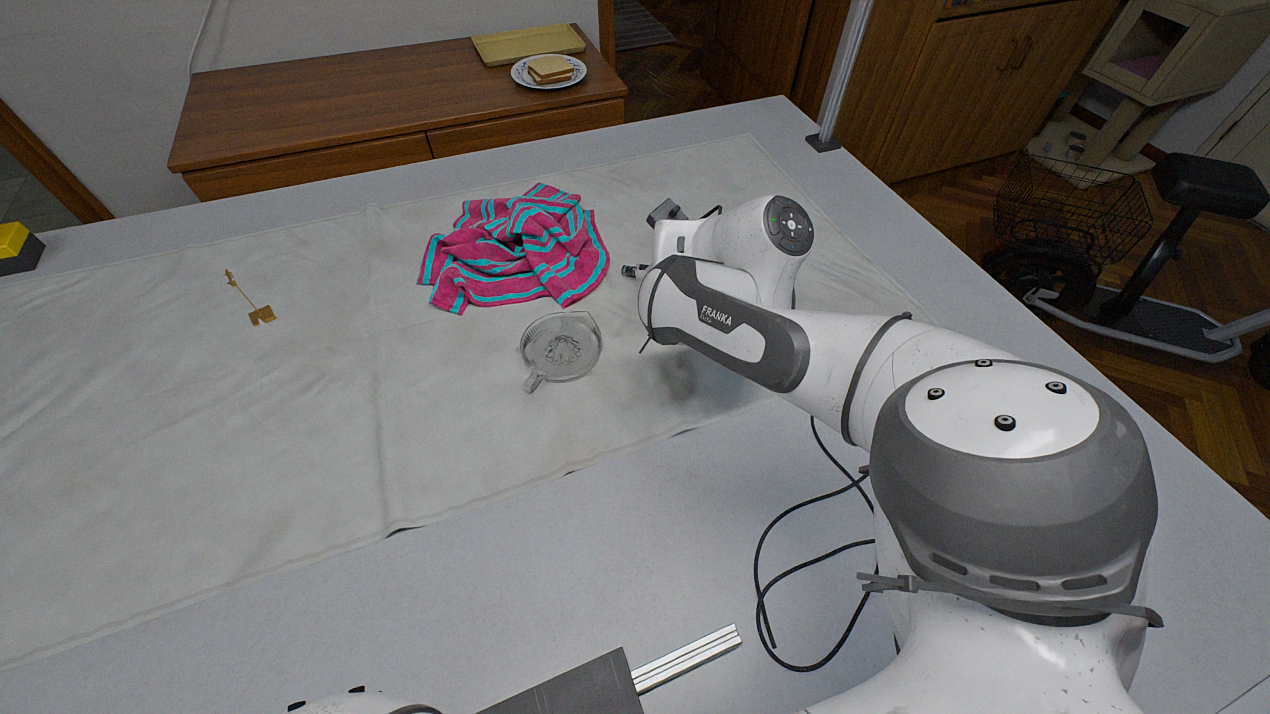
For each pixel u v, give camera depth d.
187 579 0.588
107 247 0.924
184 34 1.254
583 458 0.692
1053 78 2.090
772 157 1.158
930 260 0.956
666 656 0.535
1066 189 2.319
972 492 0.192
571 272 0.894
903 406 0.234
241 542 0.614
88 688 0.523
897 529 0.216
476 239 0.890
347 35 1.378
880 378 0.359
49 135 1.295
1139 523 0.182
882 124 1.990
